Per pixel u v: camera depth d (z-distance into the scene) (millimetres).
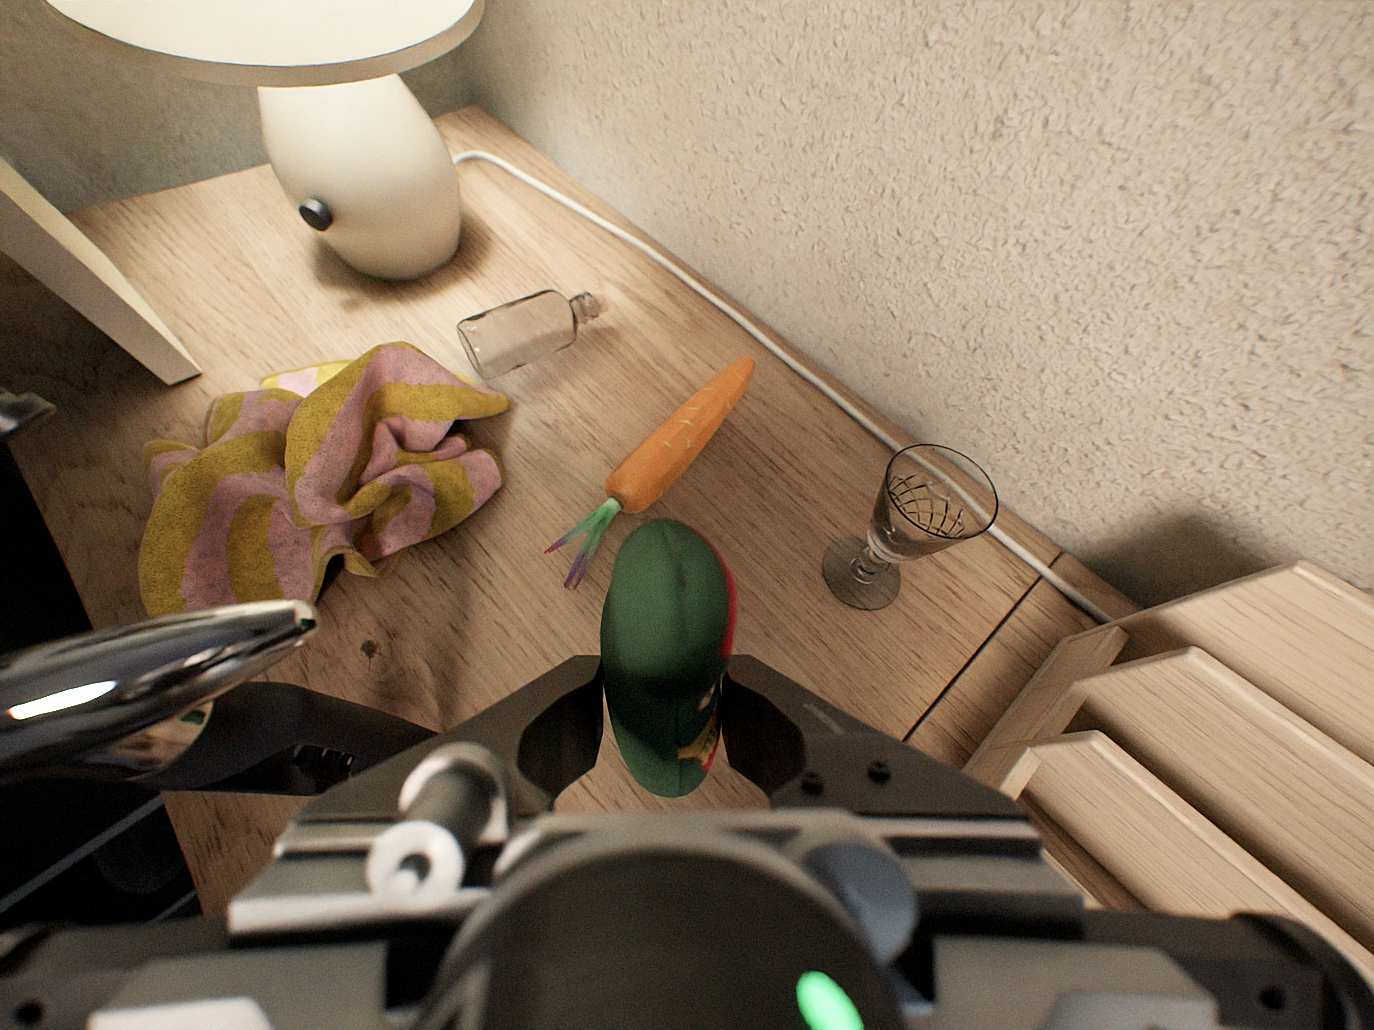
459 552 289
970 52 229
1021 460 313
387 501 295
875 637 277
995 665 273
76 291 280
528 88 477
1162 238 216
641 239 435
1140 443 262
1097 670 223
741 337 384
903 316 319
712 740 150
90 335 351
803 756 110
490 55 495
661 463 291
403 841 68
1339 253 190
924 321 310
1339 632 187
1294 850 202
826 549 302
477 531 296
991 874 77
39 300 363
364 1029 61
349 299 382
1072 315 252
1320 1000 73
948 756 250
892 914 62
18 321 353
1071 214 232
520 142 497
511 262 412
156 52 238
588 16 378
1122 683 212
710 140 355
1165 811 181
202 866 218
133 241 397
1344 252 189
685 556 97
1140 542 289
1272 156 188
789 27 278
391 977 72
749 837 65
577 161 482
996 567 301
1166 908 210
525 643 267
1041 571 298
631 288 404
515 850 65
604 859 56
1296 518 237
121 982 71
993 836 82
